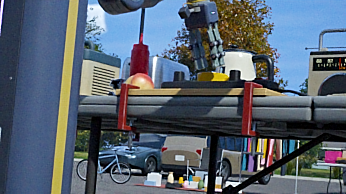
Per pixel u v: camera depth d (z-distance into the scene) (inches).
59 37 31.70
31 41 31.05
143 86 60.23
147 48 65.42
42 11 31.22
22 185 30.28
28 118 30.62
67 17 32.24
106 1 52.60
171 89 52.53
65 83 32.17
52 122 31.30
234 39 1560.01
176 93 52.18
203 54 66.00
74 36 32.78
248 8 1622.72
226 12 1576.39
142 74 60.96
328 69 64.08
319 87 64.32
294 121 47.04
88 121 72.30
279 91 52.64
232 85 54.32
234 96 49.05
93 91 84.18
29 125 30.60
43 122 30.87
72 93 32.74
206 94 50.42
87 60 83.33
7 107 31.05
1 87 31.45
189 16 63.96
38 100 30.81
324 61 64.42
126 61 78.09
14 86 31.01
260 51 1663.96
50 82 31.20
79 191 356.94
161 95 53.33
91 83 83.86
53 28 31.41
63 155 32.13
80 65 33.39
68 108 32.45
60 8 31.75
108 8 53.67
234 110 48.67
